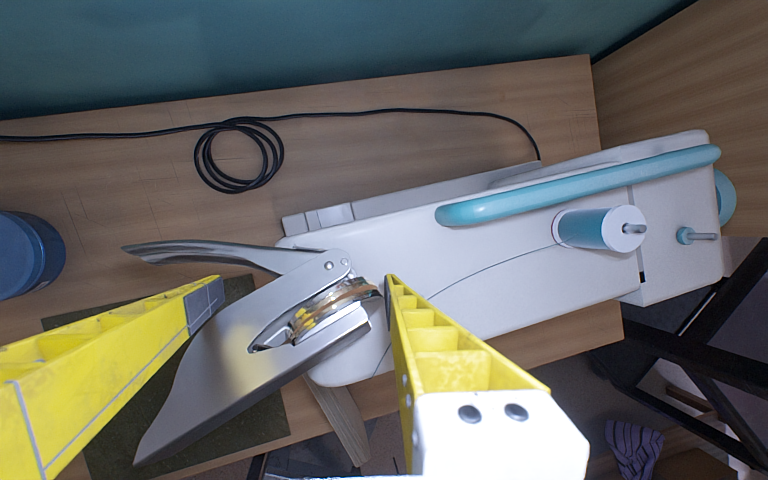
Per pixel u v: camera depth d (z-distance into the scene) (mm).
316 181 476
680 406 1629
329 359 197
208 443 468
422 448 54
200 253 180
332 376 199
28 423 68
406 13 367
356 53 433
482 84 519
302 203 474
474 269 211
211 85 442
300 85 495
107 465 443
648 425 1595
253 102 452
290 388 488
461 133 517
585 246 201
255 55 391
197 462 466
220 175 446
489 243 212
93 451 438
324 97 471
